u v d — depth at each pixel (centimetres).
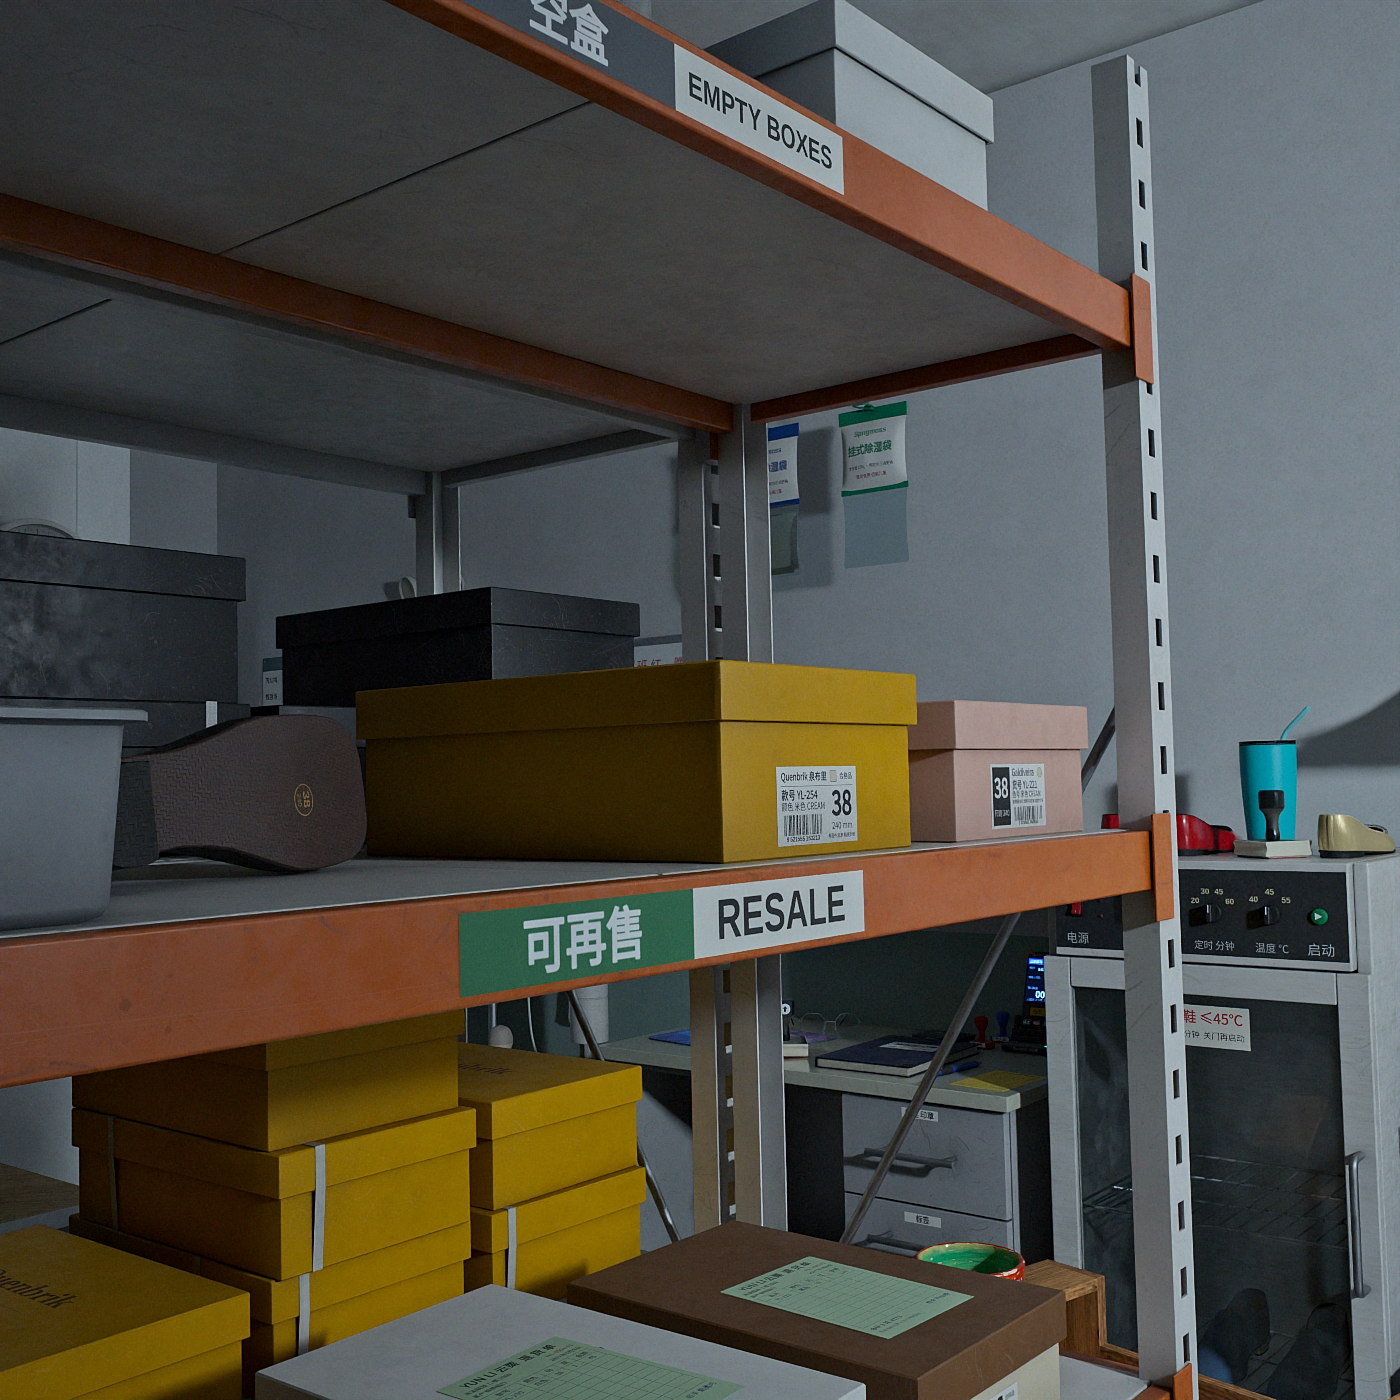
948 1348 98.3
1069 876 105.4
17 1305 110.7
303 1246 116.3
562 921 66.7
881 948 316.1
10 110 78.9
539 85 77.4
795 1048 280.5
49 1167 289.7
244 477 465.0
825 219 96.8
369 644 144.7
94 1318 107.6
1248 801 244.7
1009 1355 102.1
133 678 107.3
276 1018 55.2
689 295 111.4
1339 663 259.8
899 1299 107.6
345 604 432.1
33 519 304.8
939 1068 131.8
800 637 331.5
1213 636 273.8
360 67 75.0
